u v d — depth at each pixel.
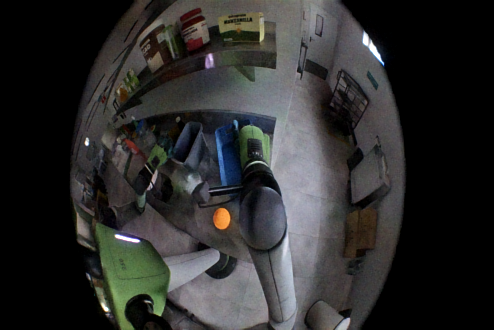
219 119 0.670
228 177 0.578
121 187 1.926
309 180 1.367
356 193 0.899
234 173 0.581
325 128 1.608
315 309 0.672
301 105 1.846
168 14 0.153
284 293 0.131
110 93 0.441
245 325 0.863
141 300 0.104
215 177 0.595
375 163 0.487
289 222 1.246
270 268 0.127
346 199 1.146
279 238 0.125
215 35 0.276
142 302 0.102
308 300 0.834
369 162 0.622
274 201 0.128
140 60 0.316
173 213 0.561
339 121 1.472
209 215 0.534
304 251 1.091
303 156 1.494
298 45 0.231
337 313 0.331
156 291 0.180
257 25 0.146
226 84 0.486
